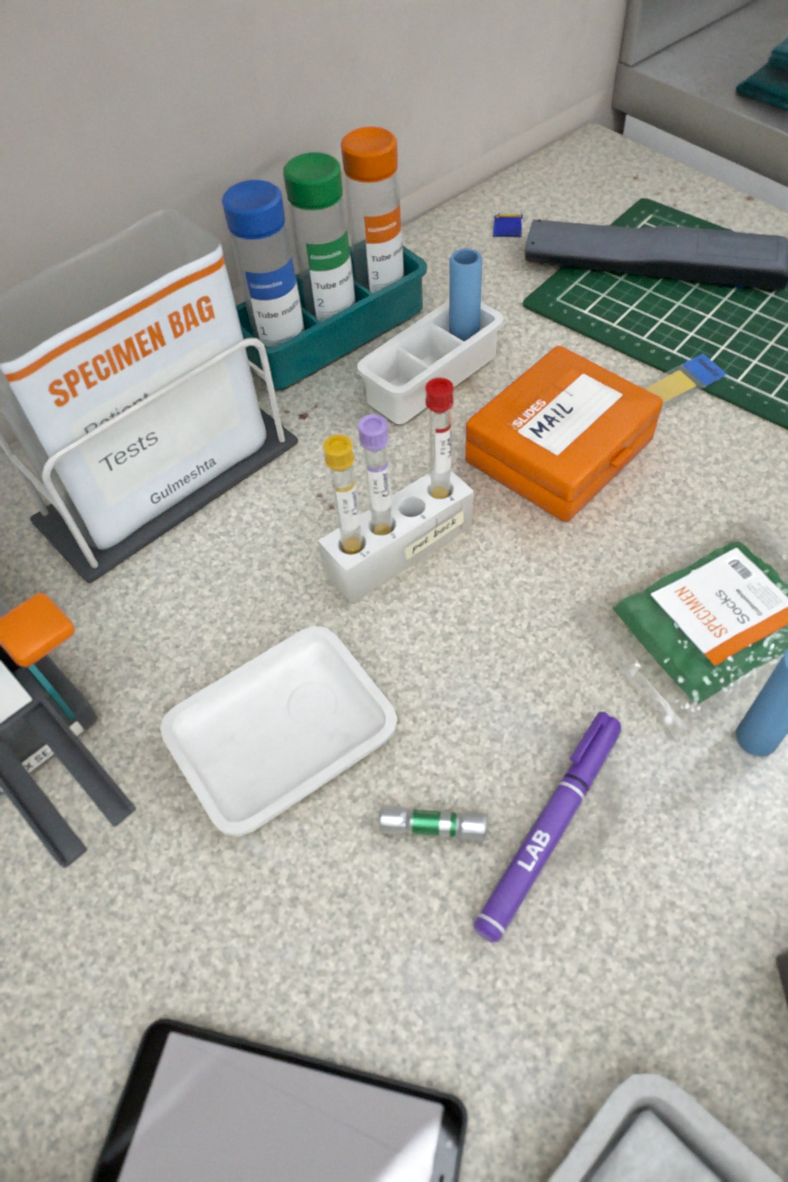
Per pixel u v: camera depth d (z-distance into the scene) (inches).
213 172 23.38
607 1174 13.23
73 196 21.22
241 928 16.39
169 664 19.76
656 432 23.23
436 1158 13.89
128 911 16.66
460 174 29.77
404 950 16.04
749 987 15.44
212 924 16.46
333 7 22.78
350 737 18.43
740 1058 14.82
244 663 19.69
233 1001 15.67
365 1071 14.65
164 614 20.55
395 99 25.97
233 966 16.01
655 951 15.85
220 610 20.55
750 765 17.80
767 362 24.42
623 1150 13.40
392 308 25.43
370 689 18.64
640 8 29.85
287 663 19.46
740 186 30.75
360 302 24.40
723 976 15.56
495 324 23.91
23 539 22.05
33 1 18.13
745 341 24.95
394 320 25.81
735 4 33.26
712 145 30.67
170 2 19.97
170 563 21.41
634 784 17.67
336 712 18.78
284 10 21.93
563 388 22.29
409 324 26.20
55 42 18.88
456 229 28.87
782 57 28.49
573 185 30.05
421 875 16.81
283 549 21.51
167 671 19.66
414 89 26.22
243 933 16.34
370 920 16.37
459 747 18.30
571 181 30.20
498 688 19.05
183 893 16.81
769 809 17.26
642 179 30.08
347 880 16.82
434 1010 15.45
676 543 21.10
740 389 23.85
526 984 15.63
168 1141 14.18
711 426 23.26
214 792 17.75
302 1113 14.32
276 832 17.42
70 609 20.75
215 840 17.38
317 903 16.59
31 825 15.46
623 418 21.60
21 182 20.19
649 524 21.46
